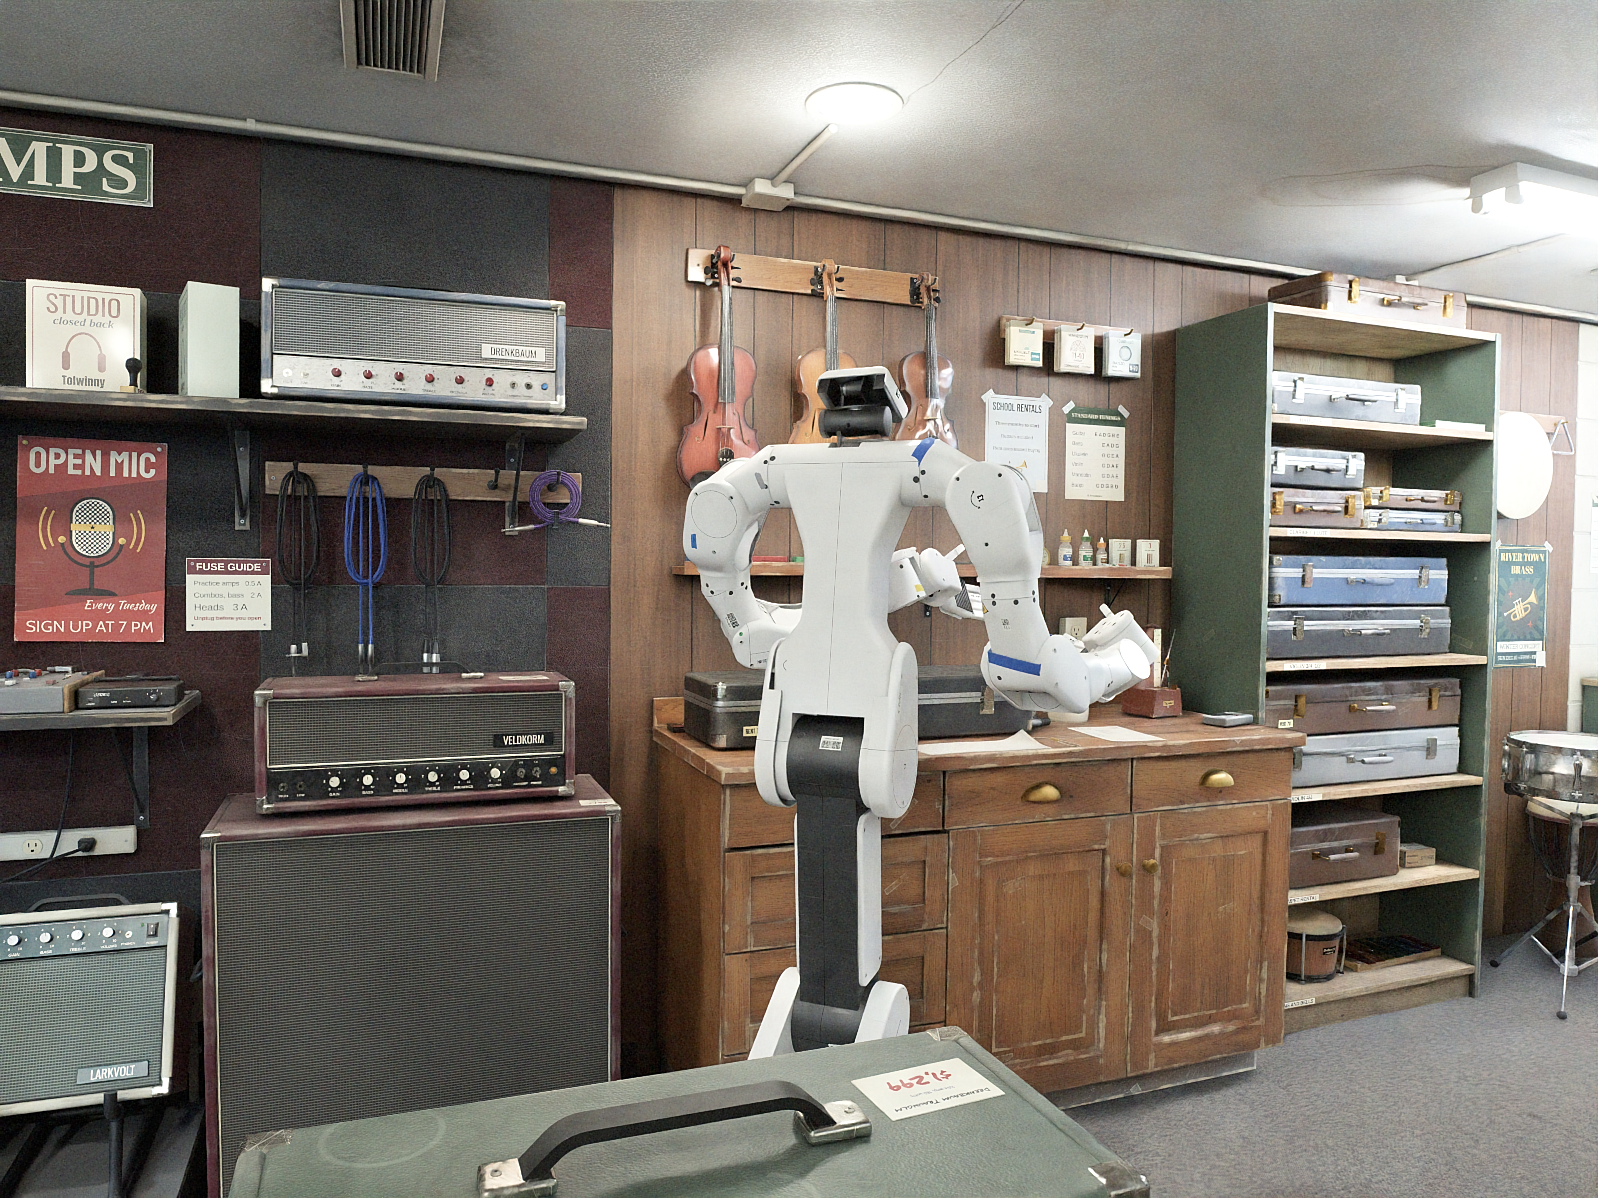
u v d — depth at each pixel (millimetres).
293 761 1988
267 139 2298
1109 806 2462
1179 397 3148
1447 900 3290
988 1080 773
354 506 2323
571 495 2485
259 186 2296
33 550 2167
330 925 1955
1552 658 3806
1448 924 3286
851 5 1737
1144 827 2499
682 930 2438
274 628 2337
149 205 2219
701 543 1795
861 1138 692
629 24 1806
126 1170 1980
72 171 2167
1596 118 2102
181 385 2132
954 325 2904
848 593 1650
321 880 1947
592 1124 640
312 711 1997
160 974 2021
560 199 2523
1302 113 2119
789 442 2678
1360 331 3057
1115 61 1917
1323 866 3015
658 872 2650
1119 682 1816
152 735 2259
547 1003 2101
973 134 2257
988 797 2347
